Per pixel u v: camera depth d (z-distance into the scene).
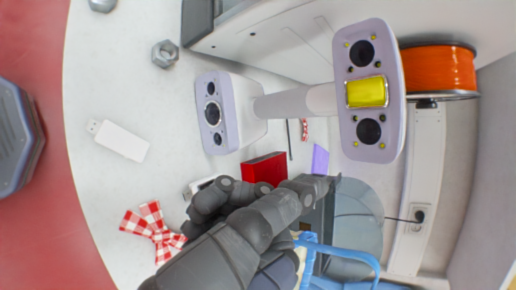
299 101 0.176
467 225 0.389
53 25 0.446
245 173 0.300
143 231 0.167
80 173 0.122
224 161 0.278
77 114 0.119
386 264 0.633
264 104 0.211
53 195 0.514
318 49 0.235
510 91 0.210
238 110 0.222
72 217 0.577
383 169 0.621
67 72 0.106
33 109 0.402
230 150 0.217
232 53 0.235
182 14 0.201
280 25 0.165
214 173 0.259
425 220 0.469
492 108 0.291
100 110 0.137
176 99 0.209
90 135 0.130
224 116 0.206
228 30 0.168
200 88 0.223
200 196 0.094
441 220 0.485
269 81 0.376
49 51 0.461
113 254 0.139
